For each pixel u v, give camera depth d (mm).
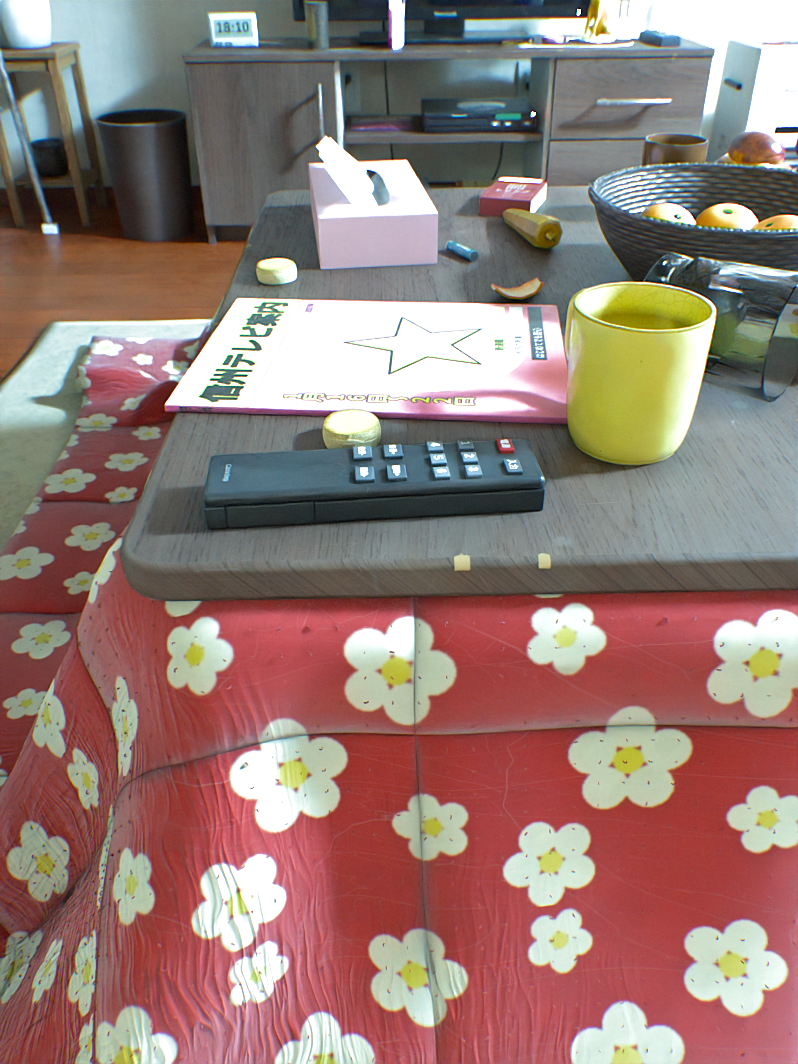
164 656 475
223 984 501
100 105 2410
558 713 487
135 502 1175
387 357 667
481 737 489
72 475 1236
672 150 939
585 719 491
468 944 523
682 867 523
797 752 496
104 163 2495
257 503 481
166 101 2407
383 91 2404
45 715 591
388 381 632
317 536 481
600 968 537
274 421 593
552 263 864
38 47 2174
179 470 541
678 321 547
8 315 1828
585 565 463
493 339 694
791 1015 533
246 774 481
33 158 2333
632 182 855
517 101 2221
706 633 470
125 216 2227
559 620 469
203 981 495
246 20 2022
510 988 531
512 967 529
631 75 2006
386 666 470
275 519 487
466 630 468
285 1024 531
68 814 599
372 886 524
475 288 806
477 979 527
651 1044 537
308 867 513
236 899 491
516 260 872
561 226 969
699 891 525
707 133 2480
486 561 463
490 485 487
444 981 526
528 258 877
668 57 1988
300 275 841
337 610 471
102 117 2182
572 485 522
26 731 841
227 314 744
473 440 569
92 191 2529
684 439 567
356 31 2321
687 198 874
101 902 529
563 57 1980
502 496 492
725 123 2212
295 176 2116
